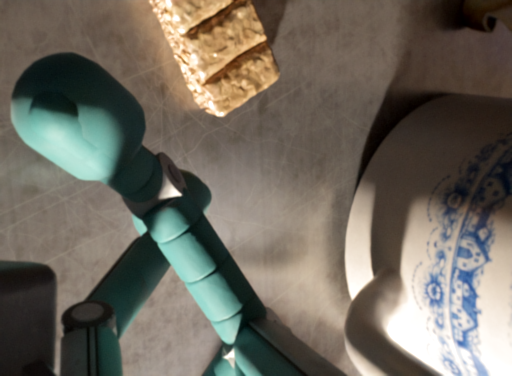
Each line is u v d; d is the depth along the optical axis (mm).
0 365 103
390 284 392
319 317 436
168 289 379
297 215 415
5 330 104
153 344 380
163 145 364
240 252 399
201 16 346
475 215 362
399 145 416
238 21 355
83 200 348
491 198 360
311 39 400
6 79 321
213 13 349
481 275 354
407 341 412
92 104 177
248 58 363
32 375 110
